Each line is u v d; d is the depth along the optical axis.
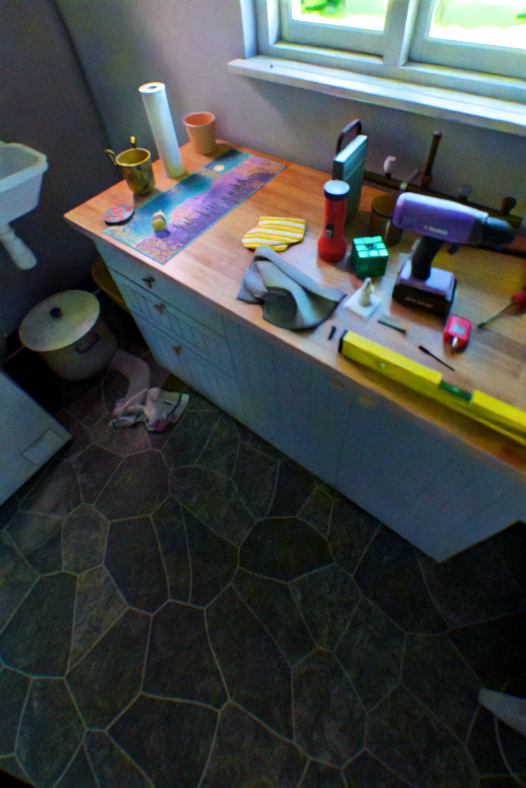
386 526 1.227
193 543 1.211
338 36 0.974
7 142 1.408
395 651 1.026
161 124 1.021
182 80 1.235
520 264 0.831
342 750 0.910
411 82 0.886
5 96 1.348
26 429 1.246
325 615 1.080
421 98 0.817
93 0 1.247
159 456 1.406
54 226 1.687
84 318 1.529
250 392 1.102
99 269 1.840
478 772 0.874
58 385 1.625
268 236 0.906
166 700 0.977
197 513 1.271
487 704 0.912
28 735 0.937
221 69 1.115
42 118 1.476
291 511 1.266
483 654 1.017
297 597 1.110
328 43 1.000
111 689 0.993
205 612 1.093
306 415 0.960
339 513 1.258
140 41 1.237
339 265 0.847
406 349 0.688
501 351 0.678
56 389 1.612
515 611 1.075
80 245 1.834
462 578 1.129
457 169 0.892
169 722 0.950
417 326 0.723
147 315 1.229
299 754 0.908
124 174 1.008
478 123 0.760
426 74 0.861
